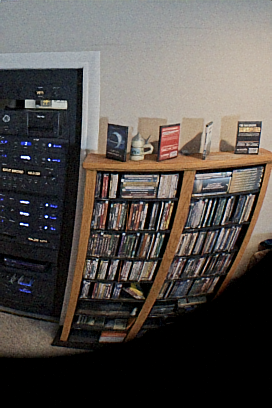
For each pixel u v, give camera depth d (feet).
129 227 3.451
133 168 3.450
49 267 4.908
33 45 4.870
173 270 3.039
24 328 3.939
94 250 3.576
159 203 3.551
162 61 4.113
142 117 4.158
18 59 4.895
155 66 4.149
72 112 4.821
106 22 4.470
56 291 4.511
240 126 3.196
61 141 4.835
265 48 3.431
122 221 3.491
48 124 4.981
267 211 3.022
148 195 3.415
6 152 5.167
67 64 4.604
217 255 2.795
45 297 4.563
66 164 4.767
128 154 4.050
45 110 5.341
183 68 3.983
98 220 3.629
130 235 3.420
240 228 2.744
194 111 3.862
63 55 4.621
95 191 3.690
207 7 3.873
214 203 3.029
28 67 4.862
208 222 3.008
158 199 3.328
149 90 4.155
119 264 3.844
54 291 4.520
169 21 4.106
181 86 3.974
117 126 3.812
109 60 4.413
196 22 3.939
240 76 3.601
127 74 4.297
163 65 4.104
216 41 3.797
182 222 3.125
